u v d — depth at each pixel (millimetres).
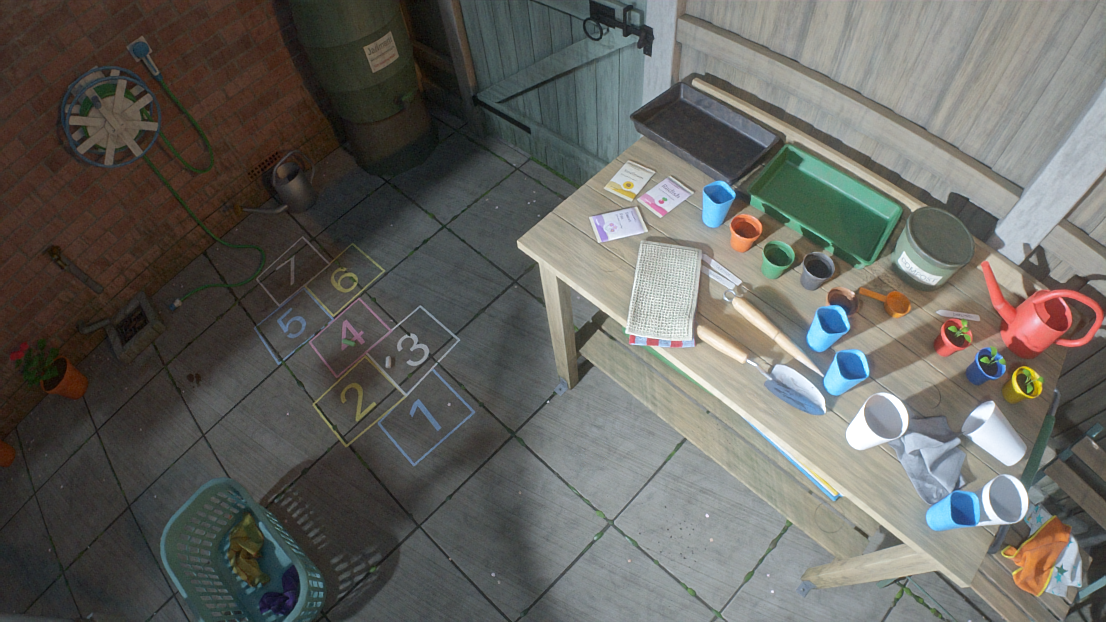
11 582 1693
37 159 1636
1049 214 926
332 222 2508
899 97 1099
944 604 1457
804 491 1493
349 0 1851
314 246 2445
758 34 1266
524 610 1611
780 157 1308
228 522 1775
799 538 1640
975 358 969
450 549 1729
